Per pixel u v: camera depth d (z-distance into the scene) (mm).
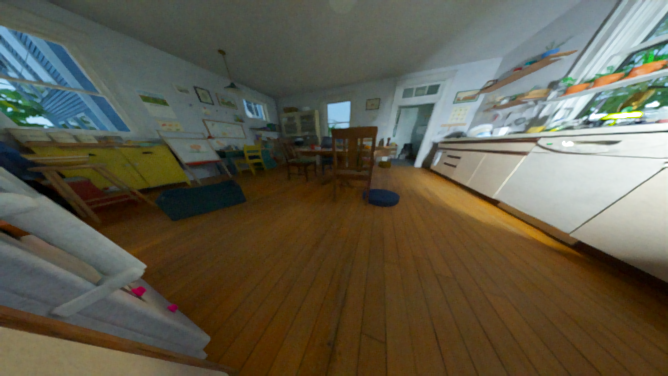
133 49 1763
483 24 1630
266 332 445
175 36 1730
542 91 1578
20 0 1207
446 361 380
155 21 1520
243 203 1459
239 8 1393
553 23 1590
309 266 685
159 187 2104
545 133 940
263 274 647
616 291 548
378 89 3051
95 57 1541
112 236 946
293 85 3191
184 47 1922
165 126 2131
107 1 1306
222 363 383
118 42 1661
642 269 547
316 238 891
